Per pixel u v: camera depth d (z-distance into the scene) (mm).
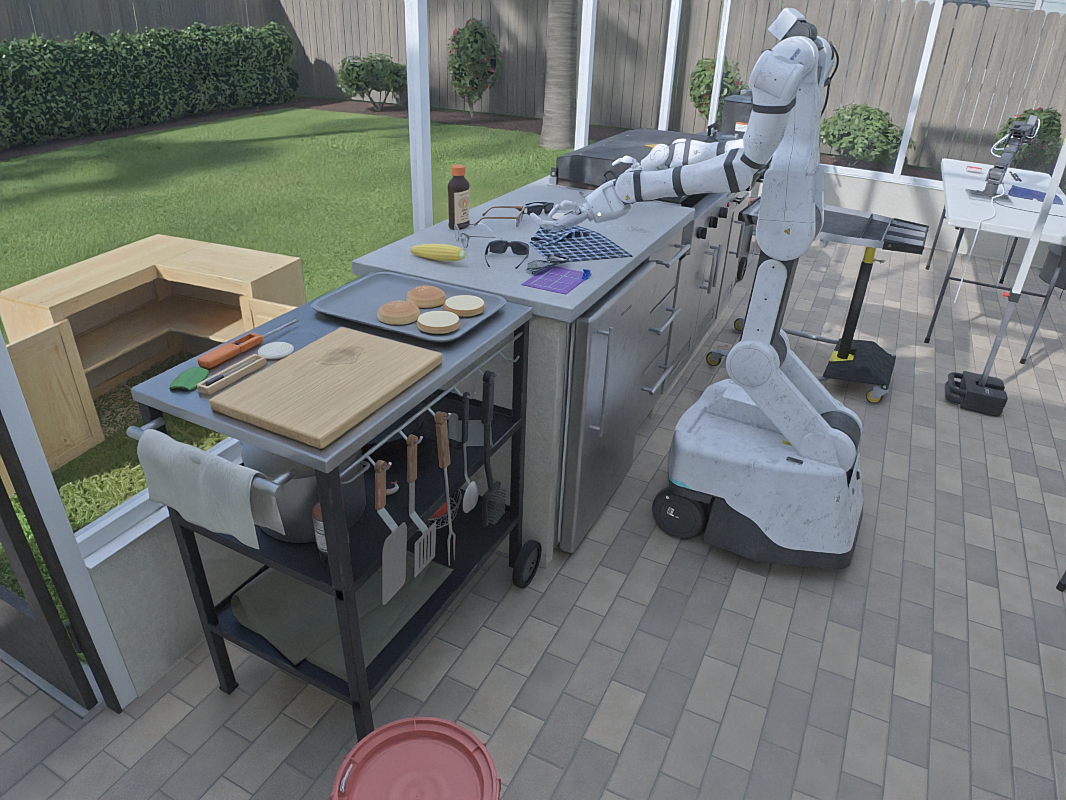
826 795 1622
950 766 1685
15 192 6043
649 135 3272
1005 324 3099
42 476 1418
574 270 2023
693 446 2213
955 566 2318
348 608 1371
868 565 2315
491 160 7593
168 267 2831
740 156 1840
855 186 5532
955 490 2691
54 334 2471
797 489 2143
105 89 8319
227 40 9709
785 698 1859
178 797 1564
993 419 3174
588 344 1903
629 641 2017
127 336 2935
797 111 1836
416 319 1677
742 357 2171
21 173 6715
